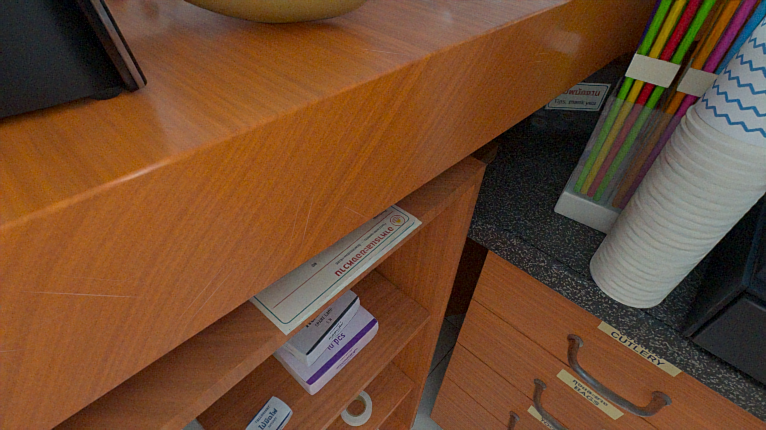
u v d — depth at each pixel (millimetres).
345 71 172
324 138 168
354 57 183
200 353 253
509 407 717
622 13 355
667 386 449
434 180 387
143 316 149
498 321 608
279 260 191
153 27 201
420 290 598
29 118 137
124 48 136
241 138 138
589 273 437
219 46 187
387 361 558
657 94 371
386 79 176
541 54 278
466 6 243
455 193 383
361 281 647
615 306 413
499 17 230
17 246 105
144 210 126
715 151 287
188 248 147
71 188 112
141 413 226
